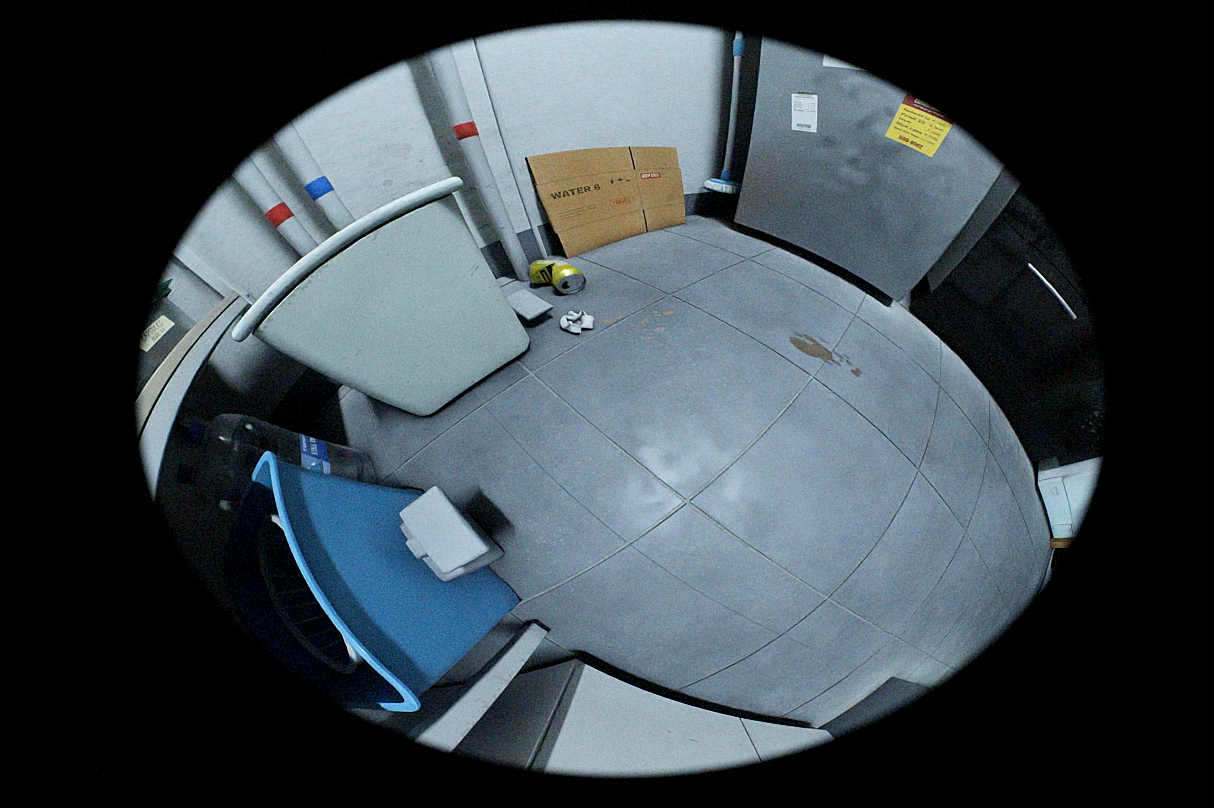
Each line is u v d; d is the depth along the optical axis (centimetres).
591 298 45.2
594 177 37.4
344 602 5.0
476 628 11.6
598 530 26.7
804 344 38.0
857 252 38.6
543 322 42.7
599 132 25.7
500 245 44.2
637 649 17.3
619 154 33.6
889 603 13.8
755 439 31.2
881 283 40.0
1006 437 21.5
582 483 29.6
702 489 28.7
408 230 12.6
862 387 33.5
